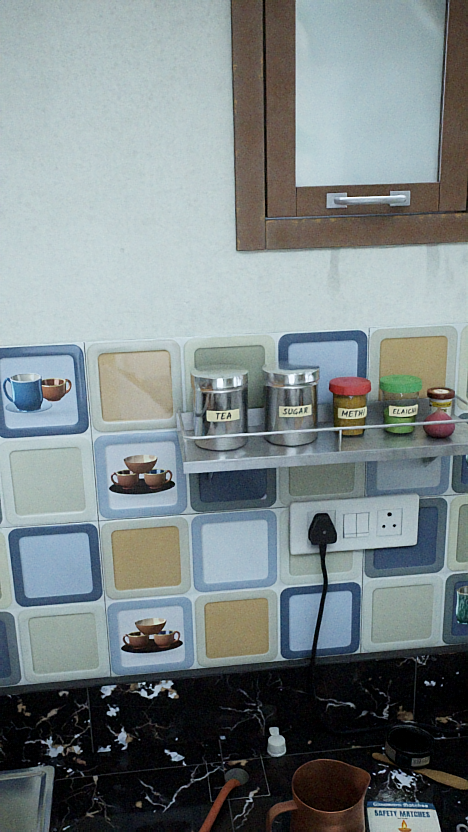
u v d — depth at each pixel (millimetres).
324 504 1378
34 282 1228
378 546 1414
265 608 1436
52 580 1371
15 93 1148
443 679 1507
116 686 1428
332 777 1197
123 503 1345
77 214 1206
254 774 1401
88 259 1227
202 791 1366
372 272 1285
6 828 1172
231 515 1373
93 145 1180
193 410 1228
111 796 1361
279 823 1296
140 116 1176
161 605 1408
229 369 1222
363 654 1485
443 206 1259
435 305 1313
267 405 1229
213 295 1266
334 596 1446
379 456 1208
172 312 1266
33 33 1128
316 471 1369
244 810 1324
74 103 1161
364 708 1505
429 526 1426
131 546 1369
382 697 1502
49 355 1257
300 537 1391
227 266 1255
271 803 1337
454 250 1290
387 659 1479
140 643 1426
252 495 1368
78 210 1204
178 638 1433
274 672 1459
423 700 1515
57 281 1231
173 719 1463
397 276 1292
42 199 1194
